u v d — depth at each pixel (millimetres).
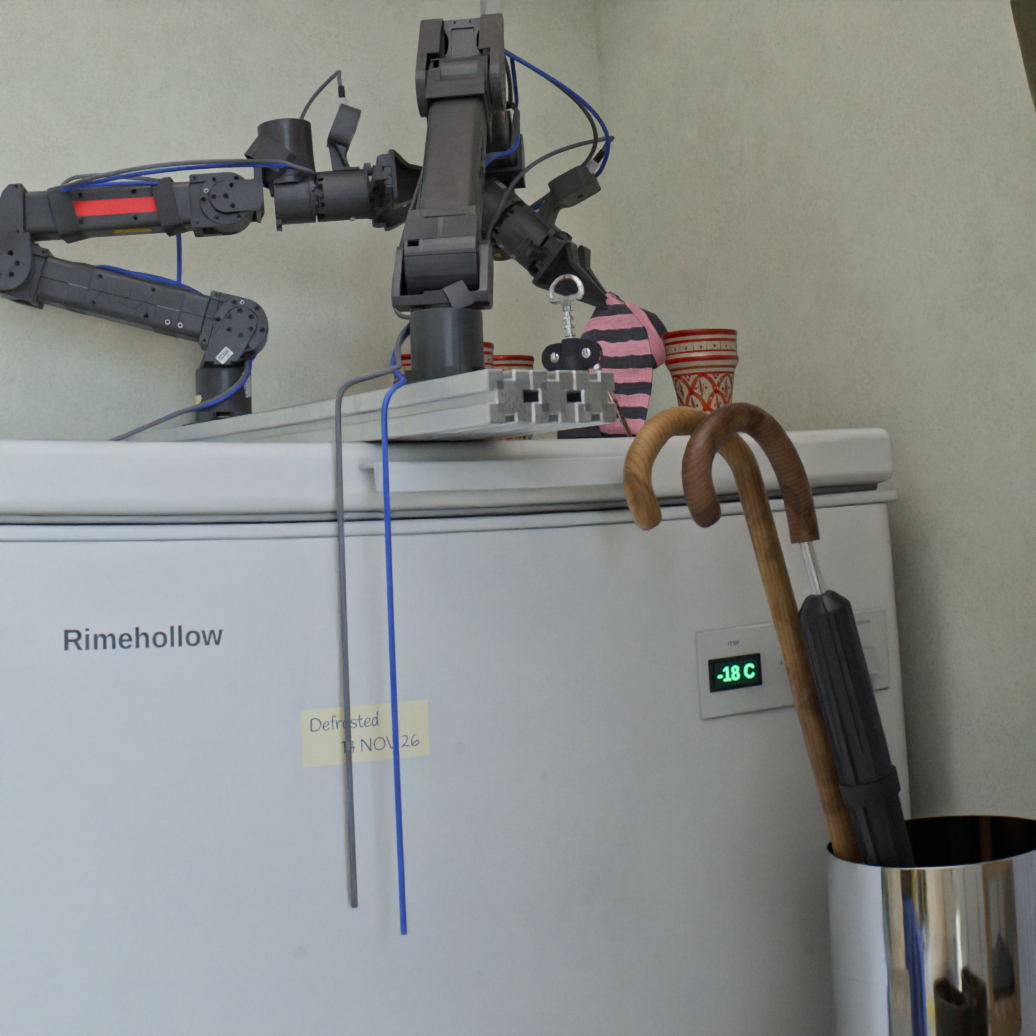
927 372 1499
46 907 958
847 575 1372
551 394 1090
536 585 1220
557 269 1614
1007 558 1364
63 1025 934
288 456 1153
